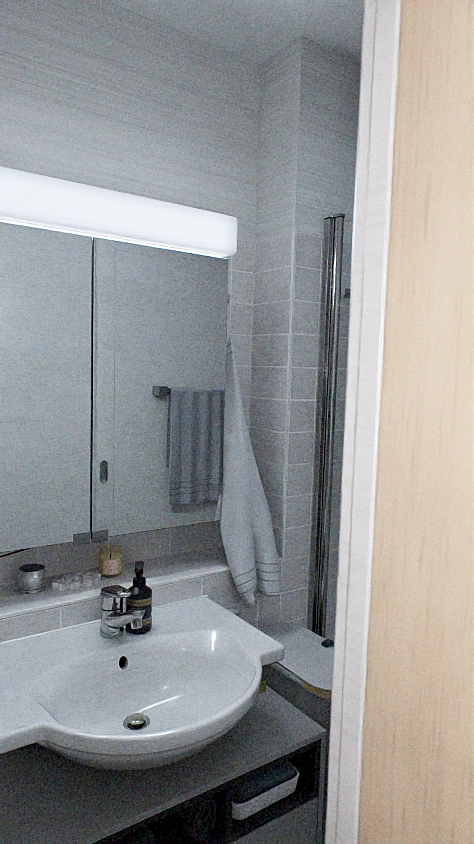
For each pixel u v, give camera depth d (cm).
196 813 120.0
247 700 113.5
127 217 143.6
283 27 161.8
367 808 28.3
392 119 25.9
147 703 134.6
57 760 125.0
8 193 127.4
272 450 181.9
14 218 129.6
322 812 140.4
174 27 163.3
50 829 106.3
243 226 183.3
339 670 30.1
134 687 134.9
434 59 24.0
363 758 28.4
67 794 115.1
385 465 26.8
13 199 128.1
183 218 152.4
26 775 120.1
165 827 125.9
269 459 183.3
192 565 169.8
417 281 25.0
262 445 186.1
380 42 26.3
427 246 24.5
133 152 160.4
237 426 168.7
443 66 23.7
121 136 158.0
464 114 23.0
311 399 180.5
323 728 139.0
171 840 122.5
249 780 130.3
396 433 26.2
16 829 106.1
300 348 175.9
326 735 142.8
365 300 27.5
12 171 127.5
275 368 179.5
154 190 165.0
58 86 147.4
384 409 26.7
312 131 171.1
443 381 24.1
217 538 188.5
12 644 132.5
